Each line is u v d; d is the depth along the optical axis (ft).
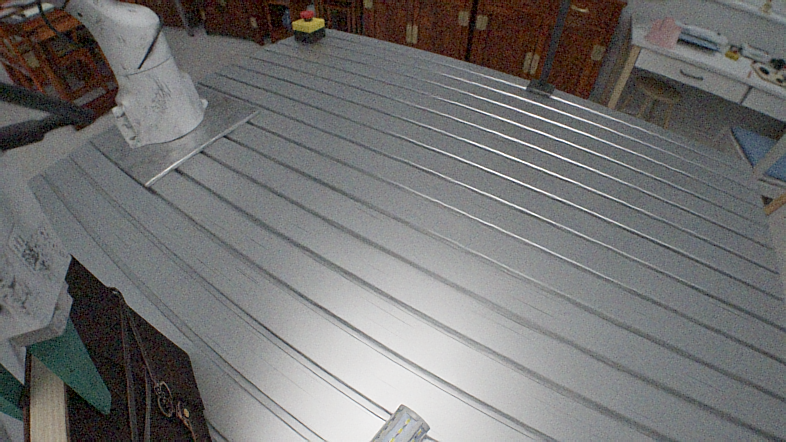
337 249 1.510
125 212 1.671
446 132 2.137
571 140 2.136
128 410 0.628
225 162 1.903
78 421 0.465
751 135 4.505
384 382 1.130
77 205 1.644
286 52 2.986
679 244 1.562
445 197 1.746
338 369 1.155
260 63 2.827
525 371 1.186
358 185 1.790
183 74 2.004
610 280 1.429
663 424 1.004
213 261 1.442
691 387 1.084
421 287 1.392
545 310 1.324
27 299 0.334
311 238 1.547
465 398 1.131
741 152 4.281
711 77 4.436
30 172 5.786
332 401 1.079
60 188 1.734
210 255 1.463
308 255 1.530
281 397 1.079
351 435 1.008
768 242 1.575
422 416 1.055
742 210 1.746
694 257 1.508
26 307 0.334
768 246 1.561
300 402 1.071
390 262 1.471
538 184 1.833
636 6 5.799
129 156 1.890
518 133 2.161
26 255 0.352
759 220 1.692
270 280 1.435
